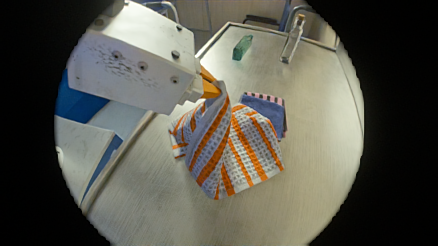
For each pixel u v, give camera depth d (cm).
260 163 22.4
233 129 25.0
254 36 50.8
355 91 31.0
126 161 23.3
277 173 21.7
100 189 20.4
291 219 17.7
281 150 24.0
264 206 19.0
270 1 91.9
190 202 19.6
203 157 17.5
